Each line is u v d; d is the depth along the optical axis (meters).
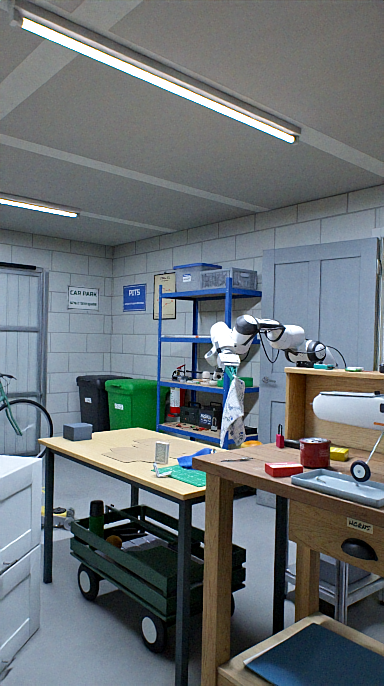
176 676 1.867
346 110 2.404
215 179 3.480
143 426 4.941
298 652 1.787
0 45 1.930
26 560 2.152
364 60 1.976
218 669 1.726
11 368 5.396
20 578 2.107
